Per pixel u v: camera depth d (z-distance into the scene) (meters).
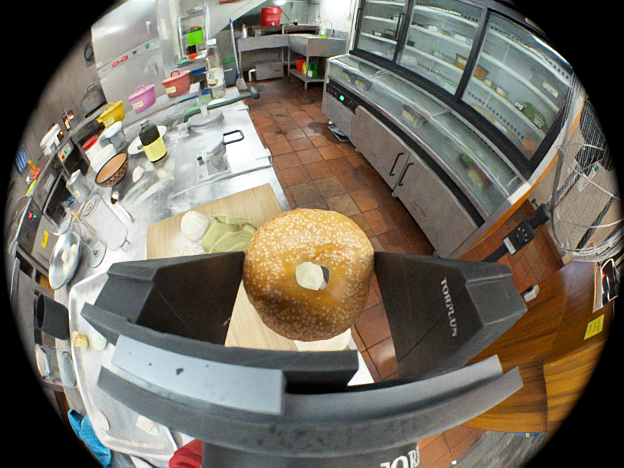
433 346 0.062
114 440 0.113
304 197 1.544
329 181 1.650
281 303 0.121
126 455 0.103
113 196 0.416
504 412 0.417
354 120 1.643
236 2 1.435
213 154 0.419
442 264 0.064
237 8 1.545
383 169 1.530
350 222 0.134
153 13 0.523
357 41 1.366
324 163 1.763
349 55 1.539
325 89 1.839
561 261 1.373
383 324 1.111
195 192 0.439
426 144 1.080
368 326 1.103
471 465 0.478
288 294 0.124
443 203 1.093
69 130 0.918
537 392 0.275
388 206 1.563
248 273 0.125
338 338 0.284
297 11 2.274
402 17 0.791
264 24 2.101
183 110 0.687
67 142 0.836
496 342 0.642
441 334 0.058
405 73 1.116
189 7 1.161
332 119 1.969
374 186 1.667
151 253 0.327
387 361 0.999
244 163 0.484
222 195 0.437
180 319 0.060
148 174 0.470
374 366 0.987
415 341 0.076
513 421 0.338
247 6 1.563
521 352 0.400
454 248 1.102
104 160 0.421
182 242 0.345
